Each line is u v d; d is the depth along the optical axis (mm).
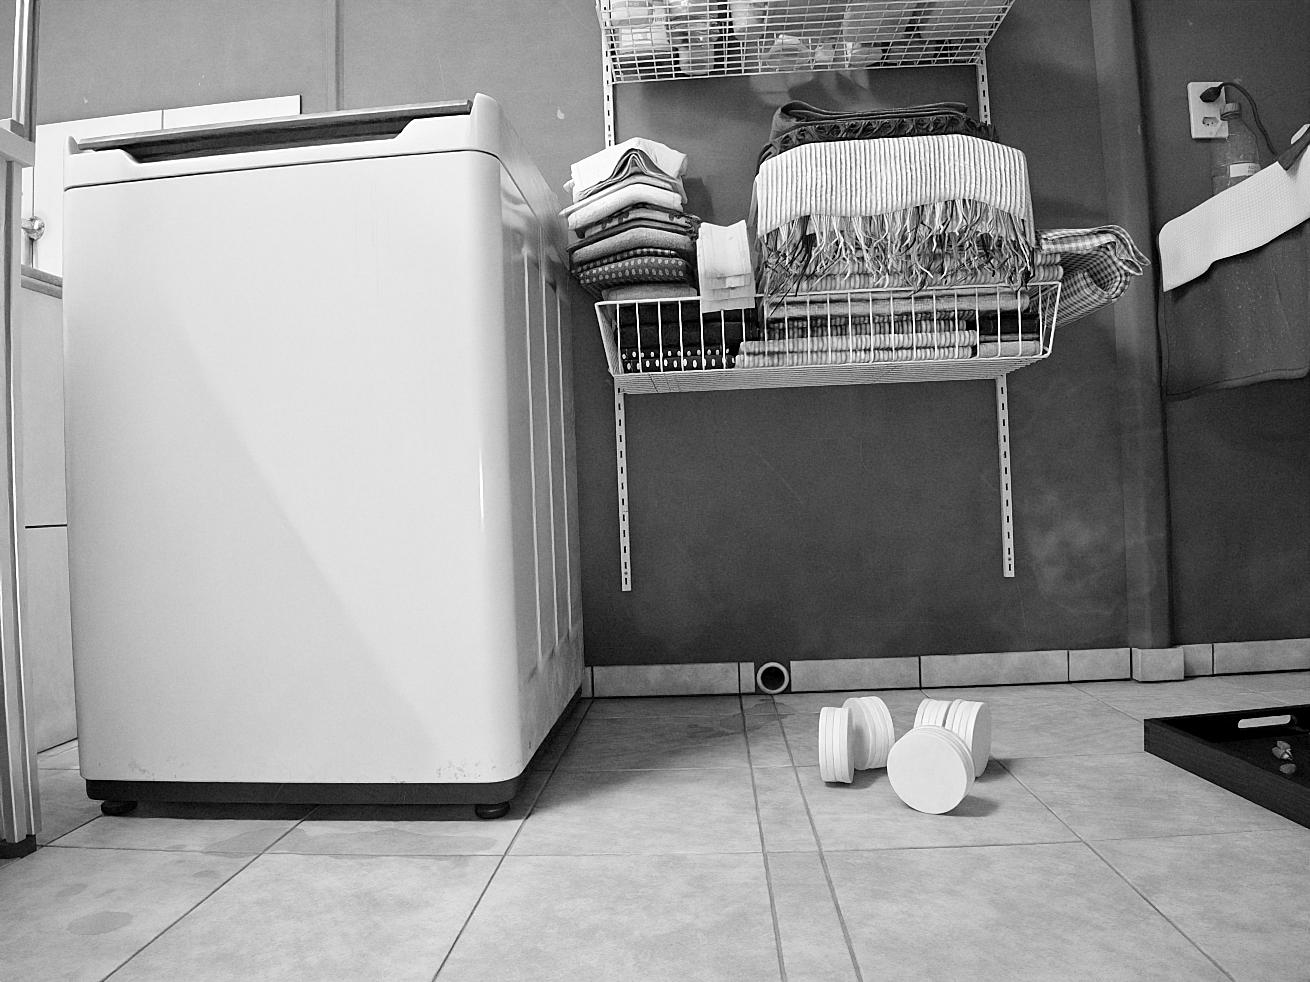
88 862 934
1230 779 1015
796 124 1424
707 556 1680
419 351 1044
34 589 1390
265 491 1055
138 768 1064
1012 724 1375
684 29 1480
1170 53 1631
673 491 1685
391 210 1048
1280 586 1612
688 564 1682
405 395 1045
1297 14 1615
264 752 1053
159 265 1066
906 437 1658
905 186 1314
